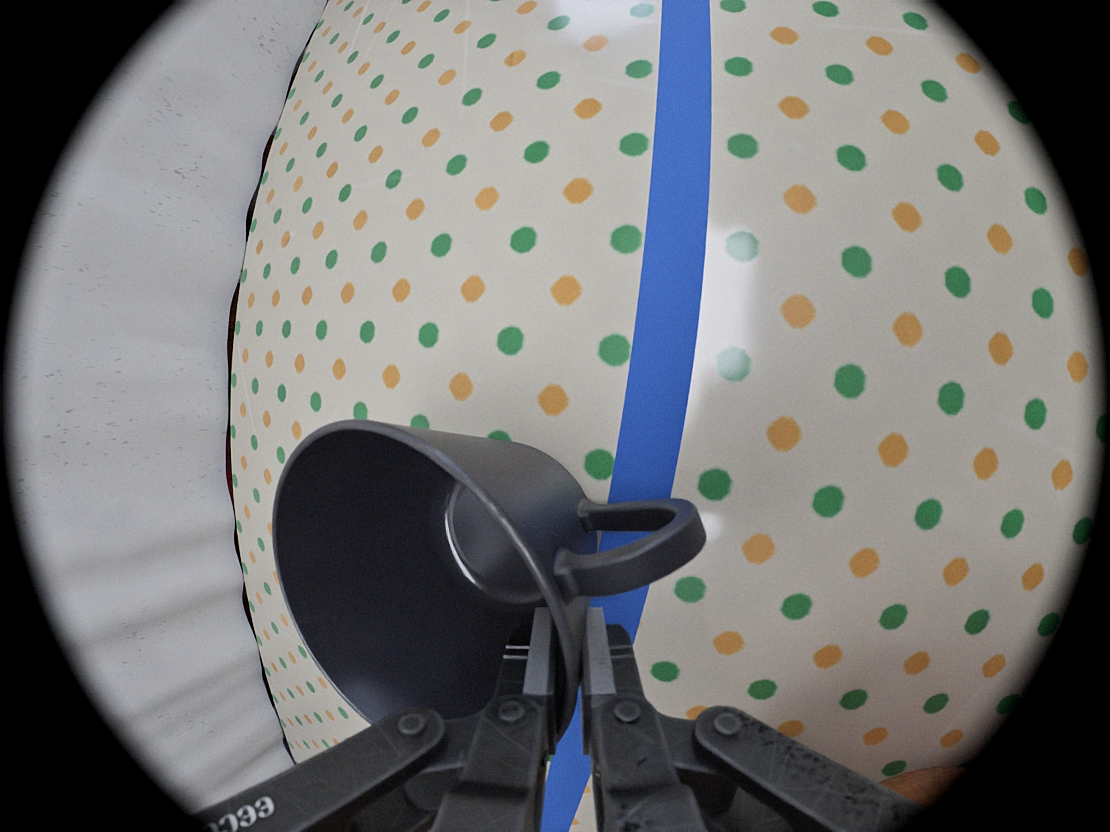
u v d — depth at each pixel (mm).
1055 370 82
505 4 166
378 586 142
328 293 218
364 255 205
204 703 235
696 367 142
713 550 141
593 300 156
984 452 98
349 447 110
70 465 153
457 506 176
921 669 104
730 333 137
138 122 148
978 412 99
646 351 149
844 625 120
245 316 265
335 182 217
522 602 163
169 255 205
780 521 132
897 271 110
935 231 102
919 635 106
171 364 226
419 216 189
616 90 147
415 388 191
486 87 172
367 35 213
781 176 125
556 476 133
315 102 234
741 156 130
